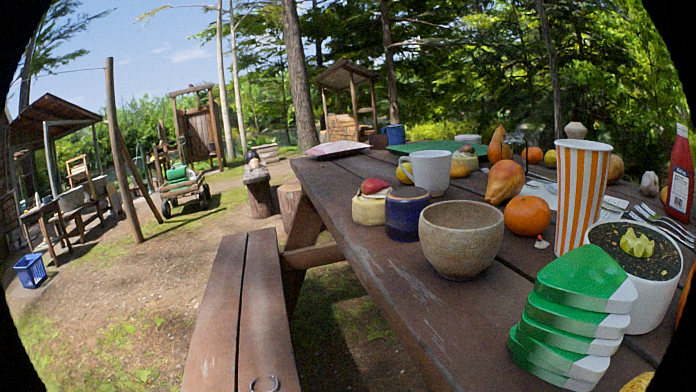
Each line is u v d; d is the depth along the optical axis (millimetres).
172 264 1989
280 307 758
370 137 1287
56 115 3679
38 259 1519
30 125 3171
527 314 143
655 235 156
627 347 111
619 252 160
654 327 101
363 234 410
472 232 229
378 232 411
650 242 143
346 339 1151
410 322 221
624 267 140
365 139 5534
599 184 206
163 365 961
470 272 248
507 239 331
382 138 1229
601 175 202
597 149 194
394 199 367
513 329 161
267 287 865
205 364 535
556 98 1971
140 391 777
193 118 7103
